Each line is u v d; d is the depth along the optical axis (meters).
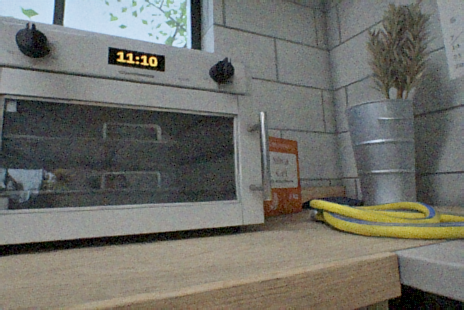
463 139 0.756
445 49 0.798
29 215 0.311
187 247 0.328
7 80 0.321
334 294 0.233
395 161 0.670
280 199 0.685
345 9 1.122
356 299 0.242
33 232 0.310
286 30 1.110
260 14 1.068
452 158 0.777
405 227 0.340
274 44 1.074
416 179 0.861
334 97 1.160
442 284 0.239
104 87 0.364
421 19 0.659
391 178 0.670
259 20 1.062
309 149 1.067
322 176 1.074
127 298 0.175
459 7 0.770
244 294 0.201
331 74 1.176
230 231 0.442
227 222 0.407
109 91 0.366
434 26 0.828
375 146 0.688
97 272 0.234
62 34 0.352
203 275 0.220
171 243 0.354
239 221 0.415
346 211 0.413
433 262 0.246
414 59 0.676
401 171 0.667
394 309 0.903
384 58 0.733
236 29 1.012
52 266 0.255
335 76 1.158
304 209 0.816
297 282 0.220
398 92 0.709
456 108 0.773
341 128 1.123
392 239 0.341
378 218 0.393
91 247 0.338
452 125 0.780
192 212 0.388
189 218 0.385
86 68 0.358
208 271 0.231
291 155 0.743
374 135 0.689
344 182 1.100
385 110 0.680
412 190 0.675
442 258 0.249
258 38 1.047
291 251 0.295
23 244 0.365
